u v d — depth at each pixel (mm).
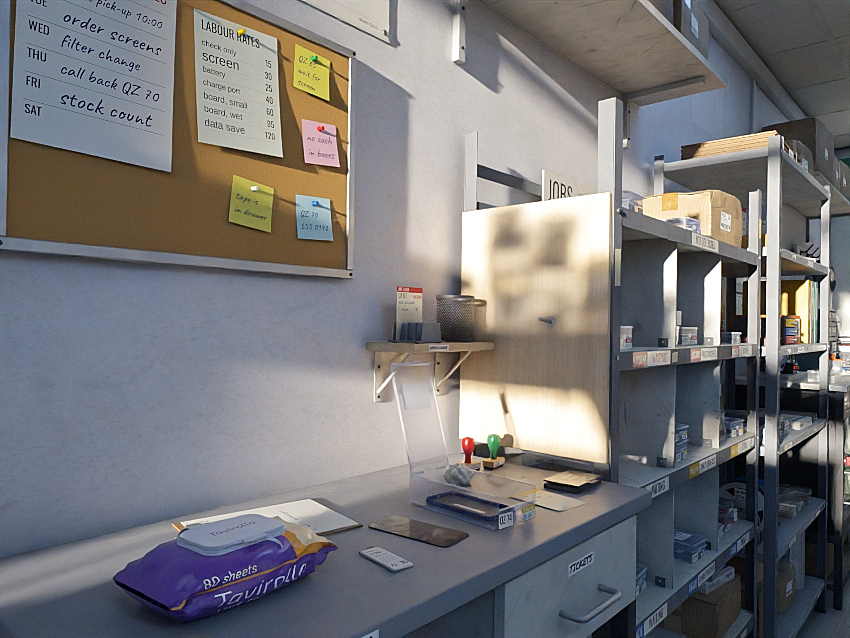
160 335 912
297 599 642
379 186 1242
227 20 971
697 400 1719
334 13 1149
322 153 1110
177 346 932
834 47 3094
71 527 825
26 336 784
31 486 789
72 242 808
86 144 816
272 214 1036
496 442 1237
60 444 814
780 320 2180
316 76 1100
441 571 720
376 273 1238
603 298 1163
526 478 1162
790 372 2955
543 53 1703
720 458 1657
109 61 839
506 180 1521
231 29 976
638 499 1049
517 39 1608
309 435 1117
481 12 1491
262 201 1020
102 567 718
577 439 1195
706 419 1702
